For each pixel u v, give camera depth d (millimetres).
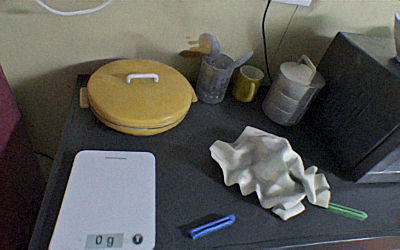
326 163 698
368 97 612
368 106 612
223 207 541
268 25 763
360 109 632
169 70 707
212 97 812
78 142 591
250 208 552
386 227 586
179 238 477
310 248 540
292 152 562
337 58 707
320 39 829
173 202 528
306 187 539
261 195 574
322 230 547
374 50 647
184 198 539
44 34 673
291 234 526
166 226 489
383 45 688
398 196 662
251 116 785
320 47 852
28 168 804
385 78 574
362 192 647
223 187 578
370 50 642
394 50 674
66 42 698
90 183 504
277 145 580
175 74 700
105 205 478
